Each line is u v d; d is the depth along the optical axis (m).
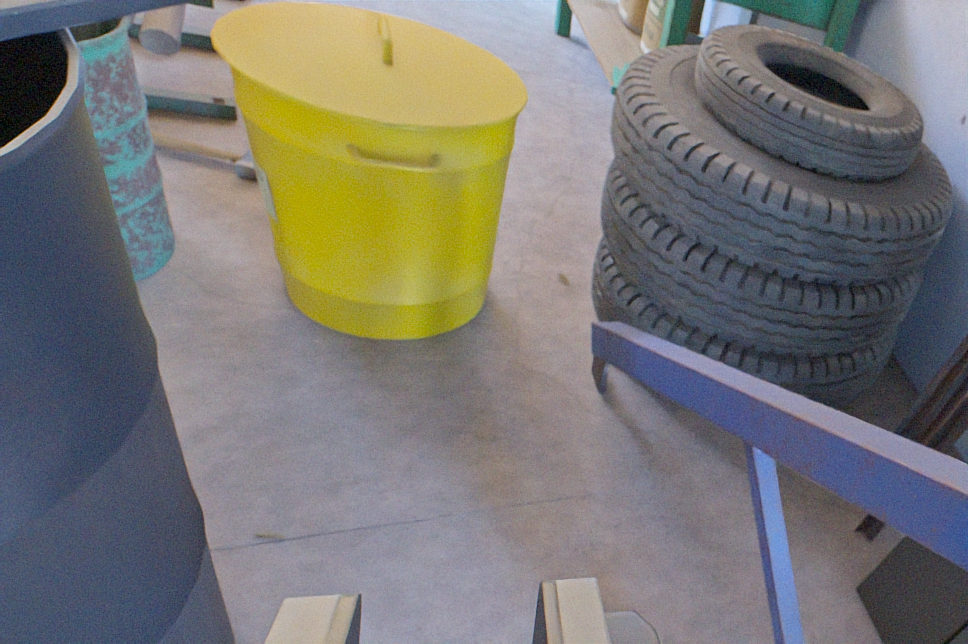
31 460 0.550
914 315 2.131
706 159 1.380
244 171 1.643
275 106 1.162
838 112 1.486
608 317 1.675
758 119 1.439
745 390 0.974
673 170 1.396
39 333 0.525
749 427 0.959
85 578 0.638
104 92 1.178
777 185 1.407
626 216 1.533
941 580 1.385
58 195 0.517
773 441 0.907
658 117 1.413
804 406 0.905
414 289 1.444
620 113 1.470
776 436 0.899
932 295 2.060
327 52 1.216
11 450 0.532
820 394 1.774
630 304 1.624
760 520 0.985
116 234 0.614
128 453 0.649
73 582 0.627
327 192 1.257
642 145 1.420
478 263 1.536
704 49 1.500
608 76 2.397
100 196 0.576
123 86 1.209
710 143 1.414
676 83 1.538
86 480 0.600
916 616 1.407
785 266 1.482
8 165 0.464
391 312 1.457
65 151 0.520
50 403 0.550
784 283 1.550
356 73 1.214
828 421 0.838
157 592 0.739
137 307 0.660
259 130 1.208
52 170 0.508
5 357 0.504
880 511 0.729
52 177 0.509
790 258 1.467
